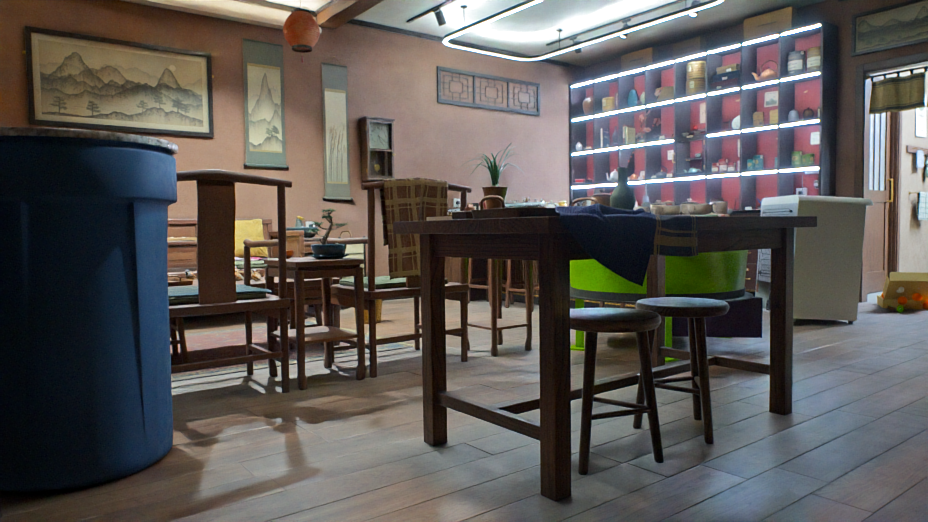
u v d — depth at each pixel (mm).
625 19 6305
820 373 3075
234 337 4354
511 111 7481
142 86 5135
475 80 7150
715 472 1864
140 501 1723
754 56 6394
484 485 1796
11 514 1656
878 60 5587
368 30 6348
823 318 4544
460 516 1604
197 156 5414
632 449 2067
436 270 2105
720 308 2113
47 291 1744
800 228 4511
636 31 6762
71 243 1763
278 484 1830
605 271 3579
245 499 1725
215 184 2633
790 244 2388
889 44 5509
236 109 5597
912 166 6857
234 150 5598
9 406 1747
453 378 3089
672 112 7213
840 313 4543
